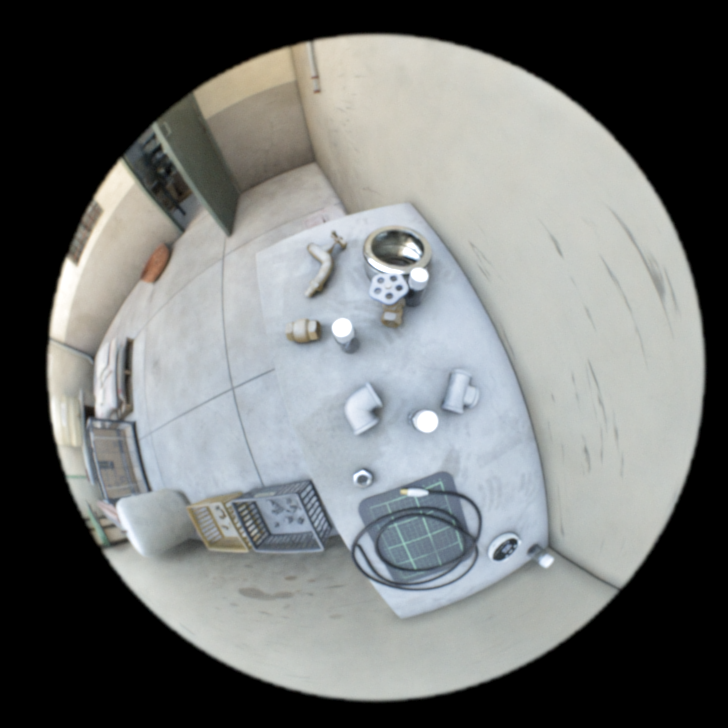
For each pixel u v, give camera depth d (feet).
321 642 0.506
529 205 0.526
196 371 3.272
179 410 3.116
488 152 0.498
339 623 0.789
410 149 0.956
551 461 0.923
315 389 1.143
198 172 1.884
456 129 0.517
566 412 0.760
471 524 0.966
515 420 1.086
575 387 0.673
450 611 0.717
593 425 0.568
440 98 0.366
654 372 0.200
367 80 0.467
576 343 0.612
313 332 1.092
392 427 1.099
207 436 3.026
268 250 1.351
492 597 0.679
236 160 3.092
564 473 0.792
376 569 0.915
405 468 1.055
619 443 0.389
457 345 1.179
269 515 2.749
